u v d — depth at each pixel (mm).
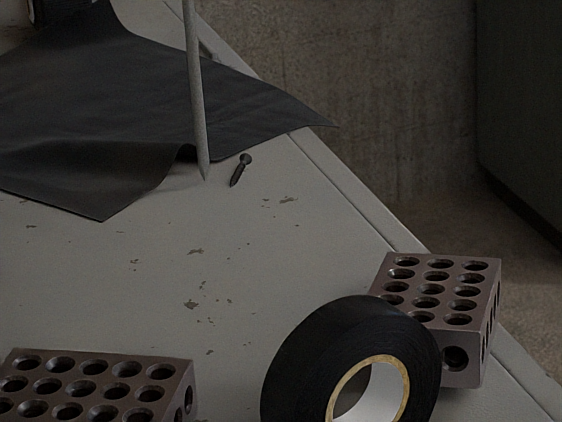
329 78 2539
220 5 2409
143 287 689
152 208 760
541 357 2218
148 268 705
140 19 1016
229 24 2429
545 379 607
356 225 731
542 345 2247
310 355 515
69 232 742
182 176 792
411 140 2653
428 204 2680
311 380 514
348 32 2519
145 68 928
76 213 758
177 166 803
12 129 855
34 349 598
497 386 601
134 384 571
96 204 764
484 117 2619
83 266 710
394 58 2571
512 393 596
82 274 703
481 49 2570
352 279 684
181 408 572
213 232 733
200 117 763
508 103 2515
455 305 602
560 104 2339
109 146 799
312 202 756
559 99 2338
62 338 653
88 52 959
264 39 2464
